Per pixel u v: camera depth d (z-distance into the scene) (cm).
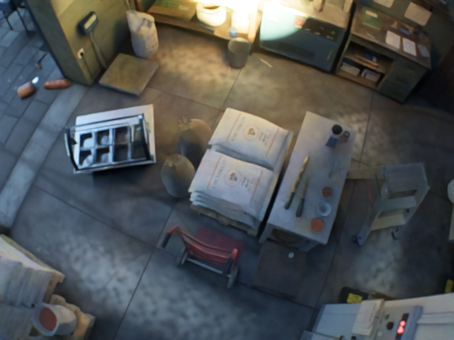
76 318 237.9
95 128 263.7
